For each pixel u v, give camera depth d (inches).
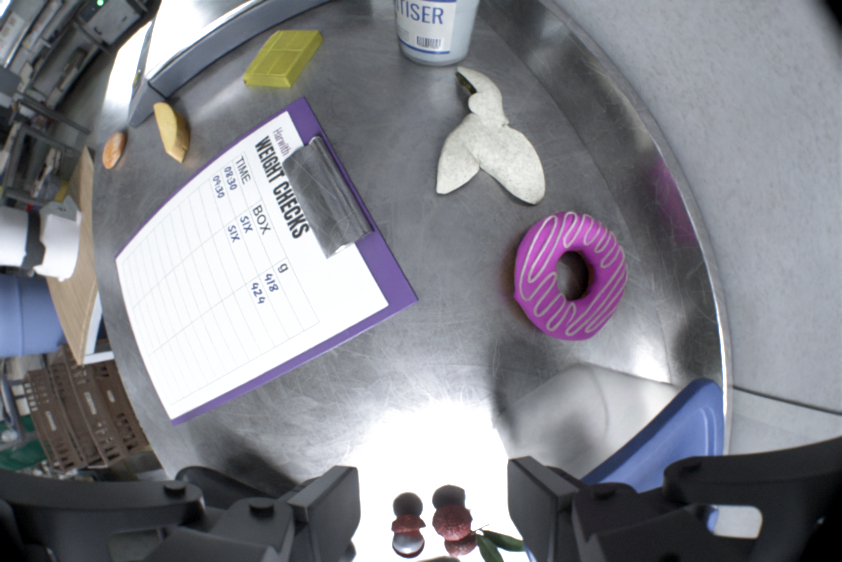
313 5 9.33
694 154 4.94
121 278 8.59
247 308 8.40
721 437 2.84
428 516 7.79
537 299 7.20
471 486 7.90
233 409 8.25
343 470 2.58
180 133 8.56
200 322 8.37
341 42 9.51
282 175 8.78
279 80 8.91
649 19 3.72
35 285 21.20
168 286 8.51
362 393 8.29
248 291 8.45
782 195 2.37
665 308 7.76
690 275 6.14
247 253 8.56
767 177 2.71
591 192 8.76
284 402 8.28
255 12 8.09
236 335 8.32
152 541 27.25
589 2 5.08
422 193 8.81
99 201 9.21
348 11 9.73
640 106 5.78
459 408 8.20
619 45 5.32
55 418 18.29
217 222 8.68
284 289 8.44
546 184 8.80
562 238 7.26
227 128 9.23
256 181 8.78
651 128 5.71
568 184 8.79
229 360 8.24
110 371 30.74
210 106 9.39
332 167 8.43
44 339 21.54
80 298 11.45
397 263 8.55
